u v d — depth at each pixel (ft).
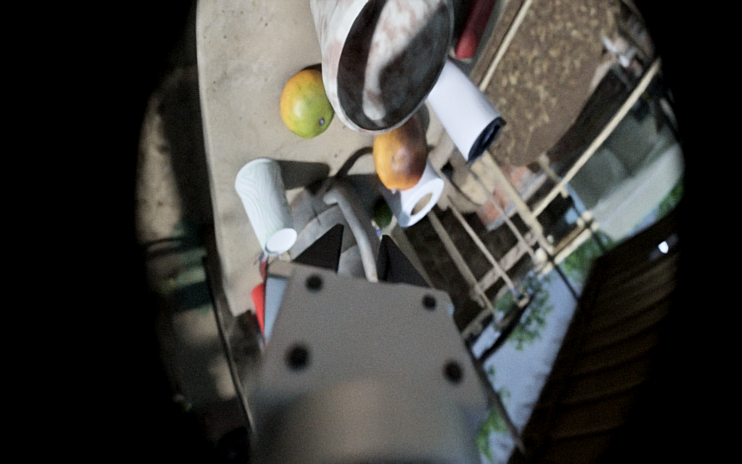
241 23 0.834
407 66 1.082
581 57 4.312
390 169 1.561
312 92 1.042
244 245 1.625
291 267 0.355
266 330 0.348
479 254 9.992
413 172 1.582
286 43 0.998
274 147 1.300
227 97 0.972
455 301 8.183
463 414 0.209
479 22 1.434
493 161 5.974
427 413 0.172
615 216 19.238
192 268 4.196
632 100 3.747
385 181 1.639
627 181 18.093
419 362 0.245
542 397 9.415
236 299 1.959
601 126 18.824
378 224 2.413
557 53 4.613
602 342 9.502
